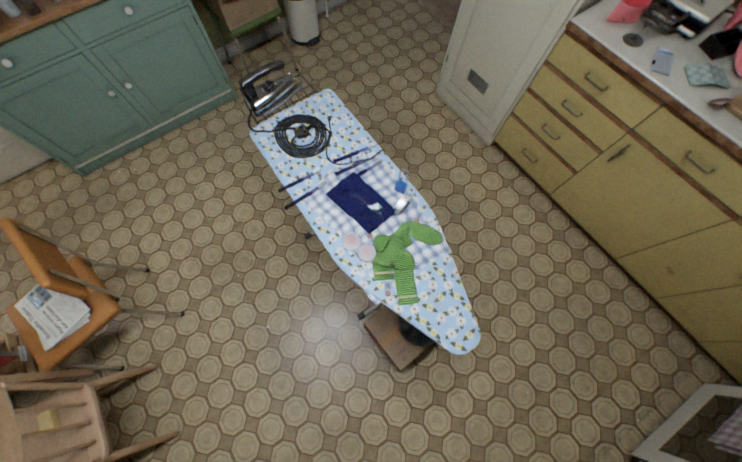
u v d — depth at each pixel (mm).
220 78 2094
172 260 1887
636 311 1710
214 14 1942
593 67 1284
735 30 1136
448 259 937
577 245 1847
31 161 2094
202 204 2011
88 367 1461
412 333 1274
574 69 1351
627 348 1647
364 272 931
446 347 853
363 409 1585
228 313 1769
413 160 2079
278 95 1137
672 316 1674
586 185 1608
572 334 1679
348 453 1522
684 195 1257
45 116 1699
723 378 1587
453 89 2084
